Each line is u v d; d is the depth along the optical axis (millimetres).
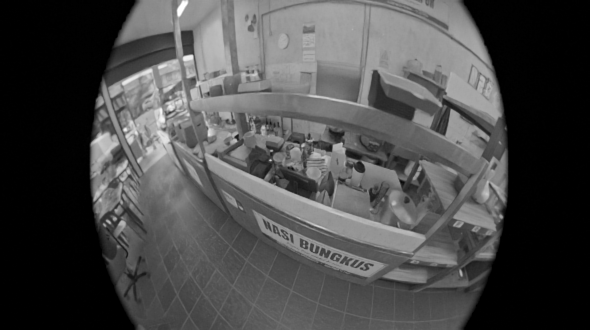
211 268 1002
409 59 1233
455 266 344
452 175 467
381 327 604
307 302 883
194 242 1165
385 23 1147
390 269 561
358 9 1215
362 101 1987
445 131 1305
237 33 2127
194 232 1263
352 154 2420
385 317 659
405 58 1263
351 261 666
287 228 760
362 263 631
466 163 163
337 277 947
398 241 429
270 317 773
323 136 2218
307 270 1109
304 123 2742
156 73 2545
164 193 1646
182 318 522
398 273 735
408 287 783
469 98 248
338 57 1782
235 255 1166
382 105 310
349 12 1300
